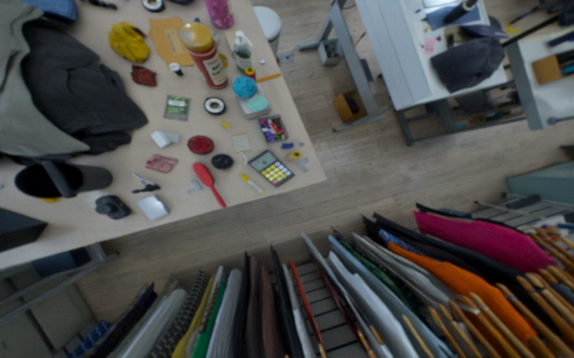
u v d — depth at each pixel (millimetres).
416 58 628
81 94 487
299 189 1519
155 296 1222
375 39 741
